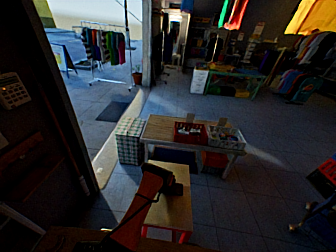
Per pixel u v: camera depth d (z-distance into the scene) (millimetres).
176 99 3932
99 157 2069
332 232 1309
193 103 3807
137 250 609
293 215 1646
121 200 1605
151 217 717
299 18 2662
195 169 2010
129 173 1894
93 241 611
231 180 1933
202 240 1372
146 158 1857
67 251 597
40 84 832
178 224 702
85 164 1340
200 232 1421
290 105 4148
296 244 1436
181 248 626
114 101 3524
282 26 6117
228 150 1595
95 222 1423
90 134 2466
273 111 3760
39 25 762
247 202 1707
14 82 737
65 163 1197
